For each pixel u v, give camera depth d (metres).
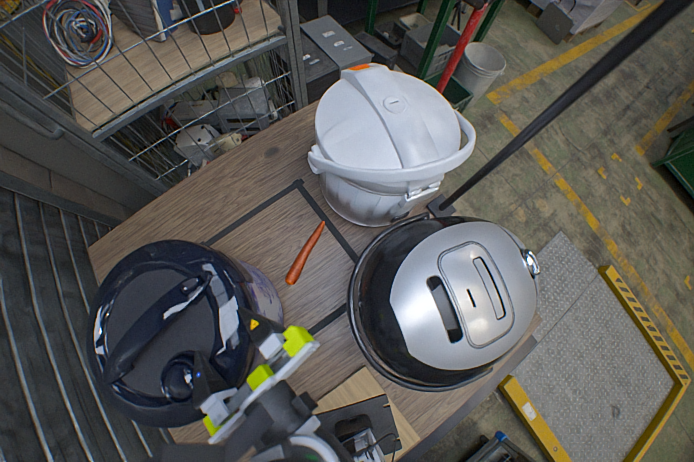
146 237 0.567
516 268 0.329
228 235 0.573
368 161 0.354
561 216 1.475
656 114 1.810
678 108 1.860
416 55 1.496
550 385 1.150
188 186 0.606
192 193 0.601
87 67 0.561
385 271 0.335
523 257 0.352
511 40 1.960
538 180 1.543
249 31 0.592
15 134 0.634
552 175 1.559
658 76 1.979
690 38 2.286
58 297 0.558
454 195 0.510
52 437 0.365
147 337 0.249
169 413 0.251
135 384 0.263
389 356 0.307
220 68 0.573
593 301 1.278
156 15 0.528
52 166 0.802
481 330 0.292
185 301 0.272
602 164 1.609
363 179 0.329
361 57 1.051
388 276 0.328
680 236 1.464
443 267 0.315
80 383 0.484
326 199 0.561
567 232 1.444
